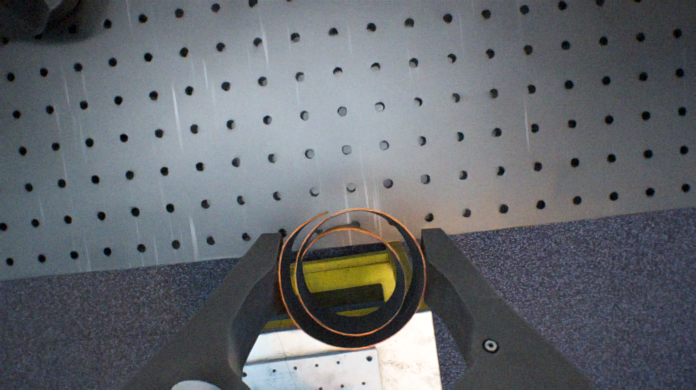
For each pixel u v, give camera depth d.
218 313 0.156
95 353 1.115
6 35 0.289
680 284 1.054
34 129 0.294
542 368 0.131
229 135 0.291
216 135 0.291
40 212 0.300
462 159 0.288
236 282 0.169
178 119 0.291
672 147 0.283
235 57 0.286
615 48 0.278
